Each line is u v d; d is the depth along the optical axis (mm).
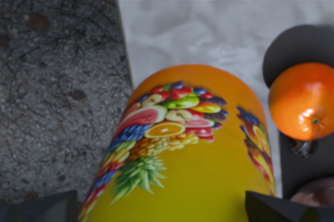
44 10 1643
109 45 1703
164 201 222
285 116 576
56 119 1827
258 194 223
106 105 1806
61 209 211
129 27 577
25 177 1940
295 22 579
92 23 1666
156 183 232
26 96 1783
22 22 1659
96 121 1835
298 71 574
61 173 1935
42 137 1860
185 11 570
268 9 571
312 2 569
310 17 577
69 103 1799
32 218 182
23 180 1942
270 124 640
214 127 267
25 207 197
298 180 681
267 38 587
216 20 576
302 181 682
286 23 579
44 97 1786
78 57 1720
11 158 1899
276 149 657
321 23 580
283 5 570
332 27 583
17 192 1971
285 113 575
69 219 221
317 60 601
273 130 644
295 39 589
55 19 1657
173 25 577
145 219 215
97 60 1726
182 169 238
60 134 1856
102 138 1868
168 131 262
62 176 1942
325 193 648
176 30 580
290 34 586
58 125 1839
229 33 583
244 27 580
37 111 1811
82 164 1919
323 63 603
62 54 1714
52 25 1666
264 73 607
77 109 1808
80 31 1678
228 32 583
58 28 1671
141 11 569
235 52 594
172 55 594
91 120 1829
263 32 584
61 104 1800
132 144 262
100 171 265
